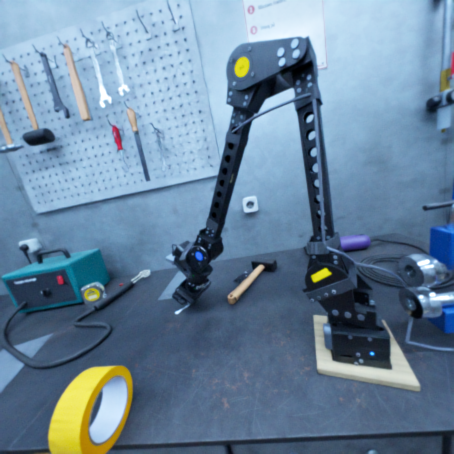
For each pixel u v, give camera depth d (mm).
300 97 291
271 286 663
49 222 1018
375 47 744
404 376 310
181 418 326
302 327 464
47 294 789
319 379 343
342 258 333
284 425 290
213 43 780
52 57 821
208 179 906
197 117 833
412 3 706
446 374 312
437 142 802
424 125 791
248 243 963
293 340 433
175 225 970
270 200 907
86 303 797
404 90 769
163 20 761
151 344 508
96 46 797
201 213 946
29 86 855
